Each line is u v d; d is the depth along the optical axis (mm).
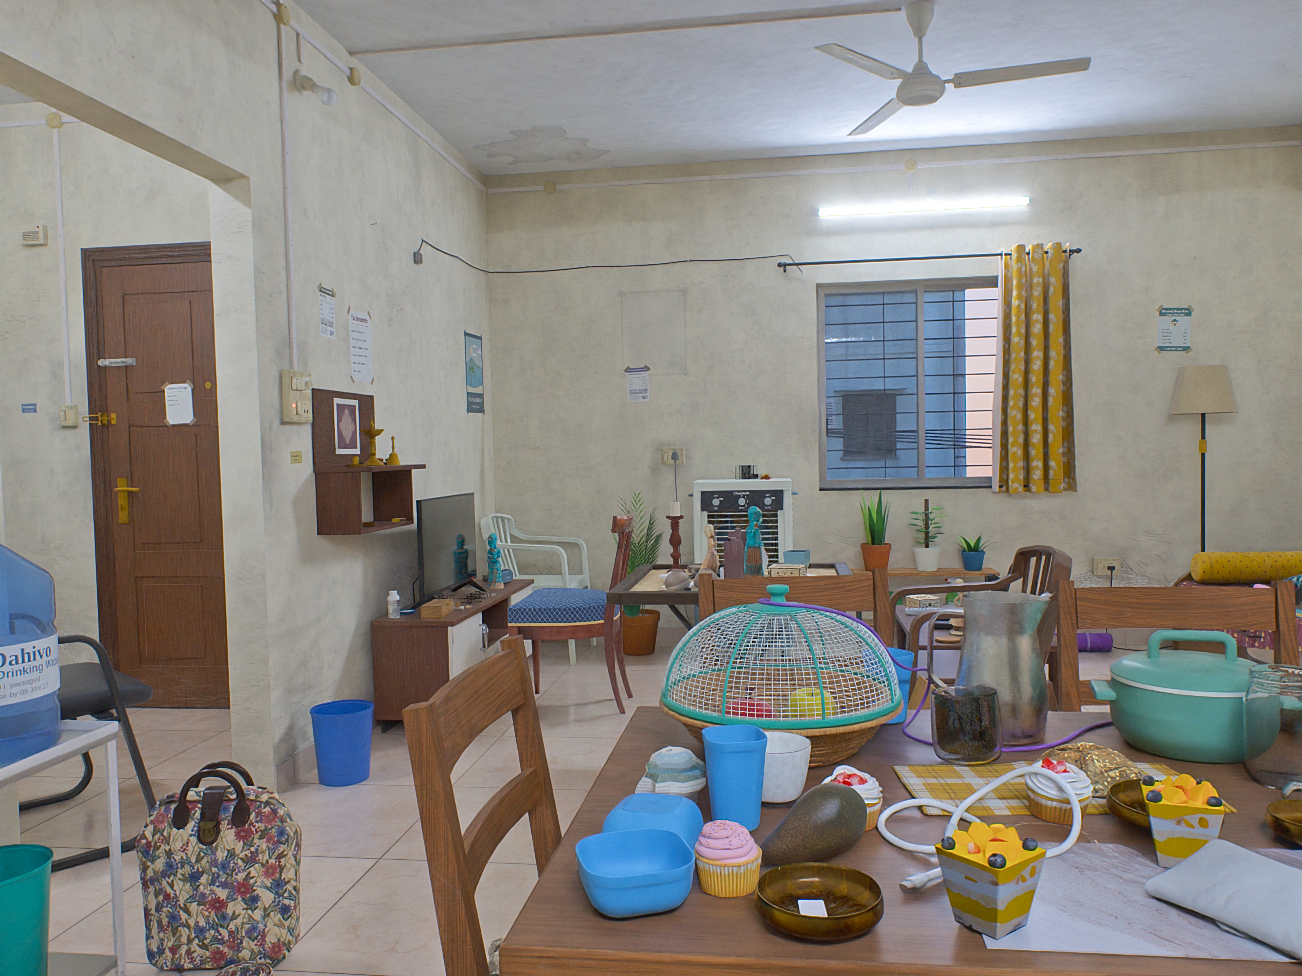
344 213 4010
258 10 3373
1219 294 5403
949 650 3477
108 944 2366
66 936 2411
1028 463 5541
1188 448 5461
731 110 4881
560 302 5897
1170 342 5447
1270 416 5397
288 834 2225
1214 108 5011
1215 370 5148
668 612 5897
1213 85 4684
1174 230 5418
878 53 4213
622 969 786
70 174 4555
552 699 4625
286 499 3508
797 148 5525
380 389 4339
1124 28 4013
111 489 4607
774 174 5680
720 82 4506
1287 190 5332
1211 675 1202
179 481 4557
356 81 4078
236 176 3289
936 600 4363
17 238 4606
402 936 2373
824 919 780
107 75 2610
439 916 998
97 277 4561
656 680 4961
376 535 4272
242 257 3318
